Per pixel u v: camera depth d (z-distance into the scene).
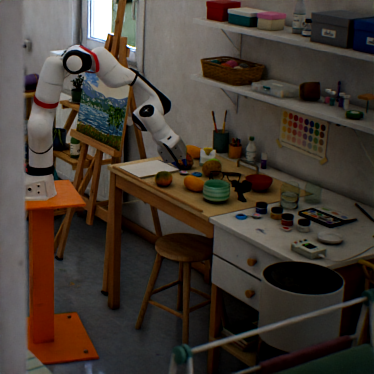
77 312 4.496
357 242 3.404
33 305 4.111
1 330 1.474
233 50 4.458
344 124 3.560
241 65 4.256
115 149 4.535
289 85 4.136
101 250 5.253
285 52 4.130
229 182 4.092
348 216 3.640
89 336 4.258
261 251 3.424
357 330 2.206
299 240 3.341
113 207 4.374
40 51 6.339
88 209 4.845
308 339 2.564
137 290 4.736
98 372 3.944
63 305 4.572
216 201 3.805
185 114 4.892
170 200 3.904
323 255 3.246
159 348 4.145
